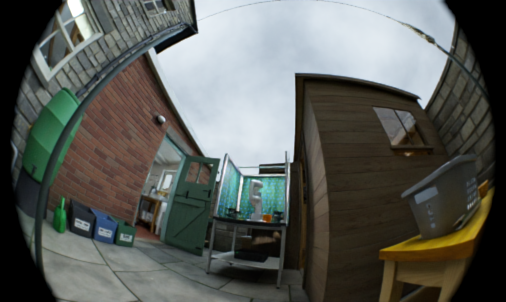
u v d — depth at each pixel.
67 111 0.354
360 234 0.562
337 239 0.593
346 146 0.869
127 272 0.503
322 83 1.299
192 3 2.080
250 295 0.794
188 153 2.919
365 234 0.551
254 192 1.741
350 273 0.460
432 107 0.638
